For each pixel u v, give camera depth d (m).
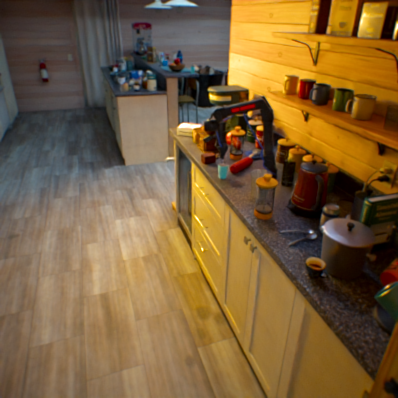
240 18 2.617
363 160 1.622
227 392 1.698
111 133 5.432
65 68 6.470
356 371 0.953
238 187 1.769
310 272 1.135
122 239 2.850
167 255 2.668
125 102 3.924
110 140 5.124
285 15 2.059
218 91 2.376
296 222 1.473
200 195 2.169
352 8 1.408
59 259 2.602
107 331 2.014
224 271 1.920
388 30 1.266
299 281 1.142
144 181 3.864
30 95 6.465
